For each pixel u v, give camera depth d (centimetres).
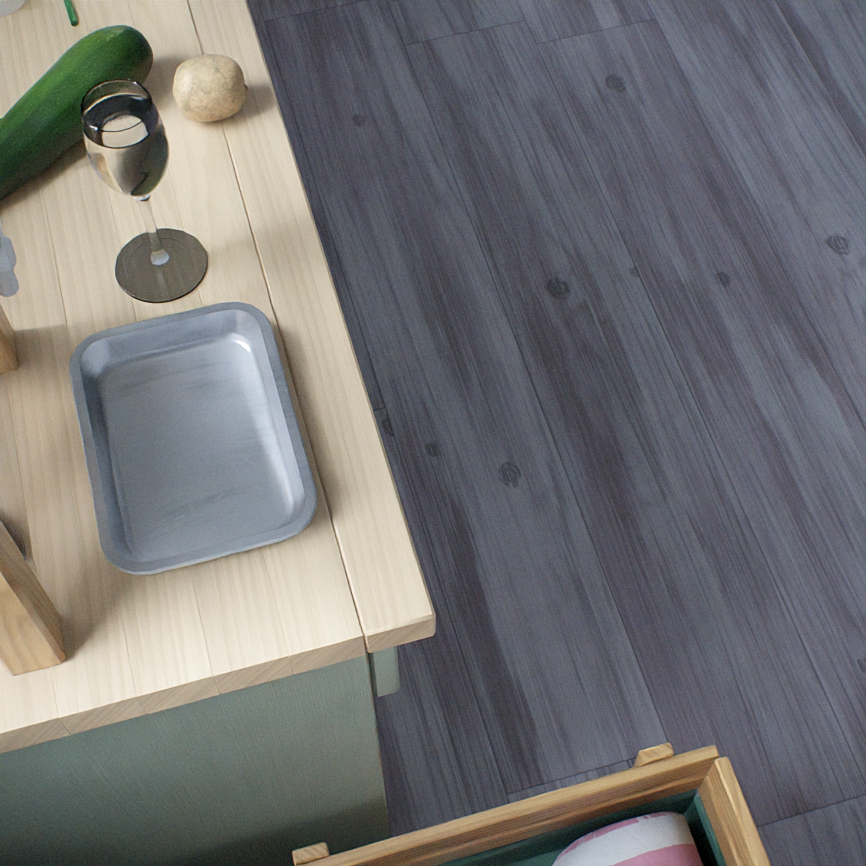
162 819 99.3
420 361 176.4
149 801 95.1
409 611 77.3
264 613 77.2
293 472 80.1
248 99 96.5
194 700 77.7
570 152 193.8
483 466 168.7
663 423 171.7
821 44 204.2
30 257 89.7
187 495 80.6
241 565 78.7
